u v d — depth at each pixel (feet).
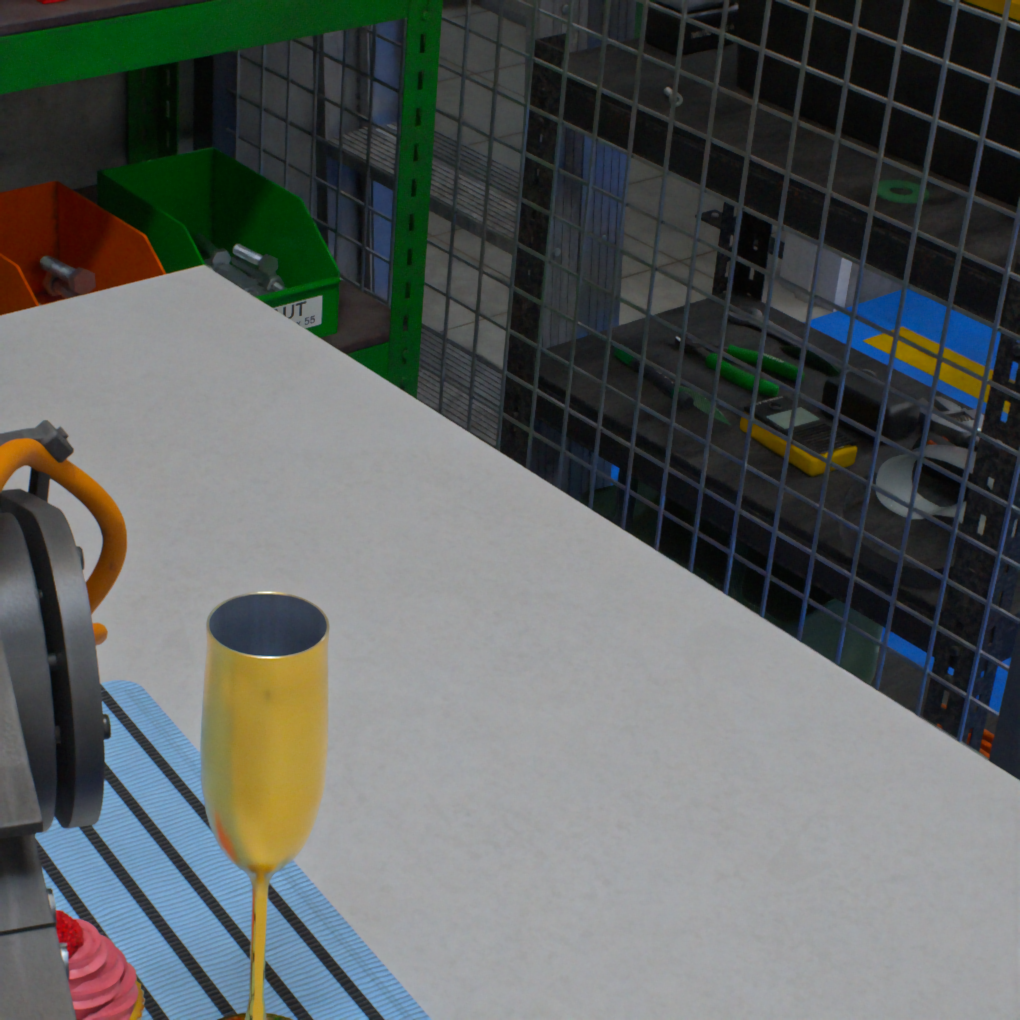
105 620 4.551
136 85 8.750
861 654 8.439
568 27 7.320
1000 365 6.515
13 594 1.260
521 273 8.032
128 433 5.223
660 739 4.345
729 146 6.940
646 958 3.802
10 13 6.447
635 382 8.138
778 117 7.355
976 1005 3.765
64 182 8.771
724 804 4.184
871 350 12.070
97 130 8.769
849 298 12.497
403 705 4.377
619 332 8.486
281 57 9.204
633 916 3.892
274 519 4.941
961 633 6.929
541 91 7.667
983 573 6.782
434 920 3.843
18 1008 1.098
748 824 4.138
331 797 4.112
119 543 1.519
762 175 7.028
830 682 4.559
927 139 7.000
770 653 4.634
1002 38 6.056
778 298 12.552
